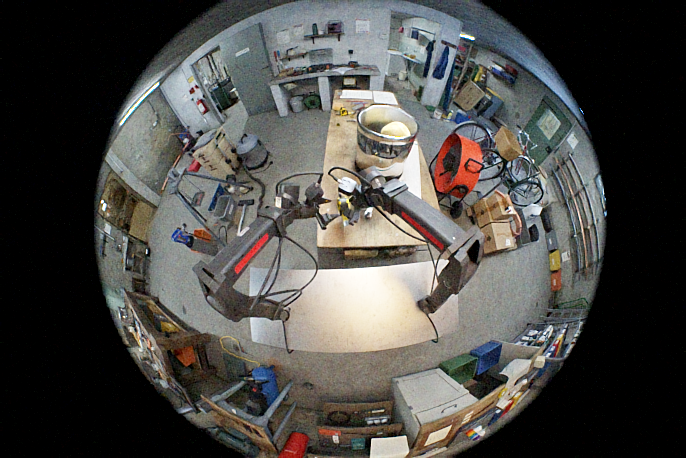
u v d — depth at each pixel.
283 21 0.797
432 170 1.821
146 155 1.084
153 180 1.506
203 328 1.052
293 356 1.063
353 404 0.676
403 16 1.384
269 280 0.587
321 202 0.586
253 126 2.327
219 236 1.494
